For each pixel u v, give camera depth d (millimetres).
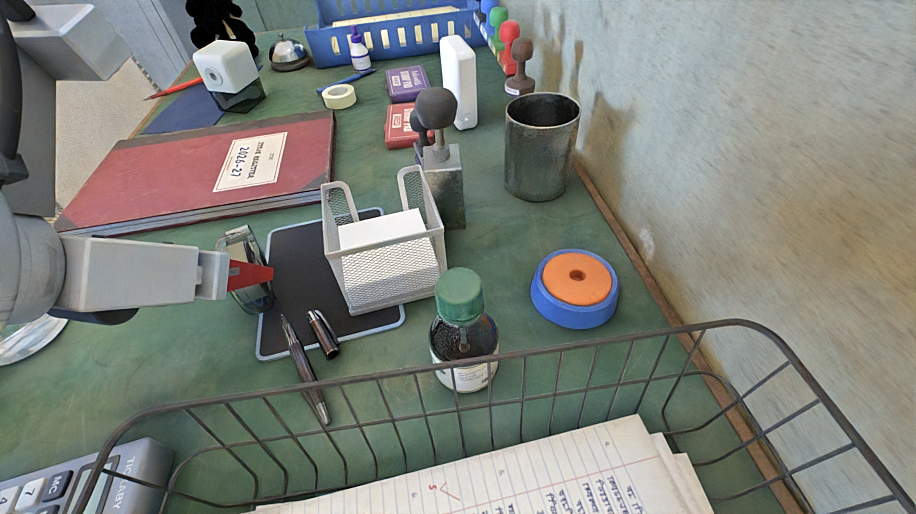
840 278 217
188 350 366
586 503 251
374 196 505
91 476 196
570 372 327
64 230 466
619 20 397
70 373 358
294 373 343
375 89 721
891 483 172
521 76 503
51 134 200
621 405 306
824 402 197
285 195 486
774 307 263
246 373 346
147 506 265
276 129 598
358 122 641
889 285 194
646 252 412
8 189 187
